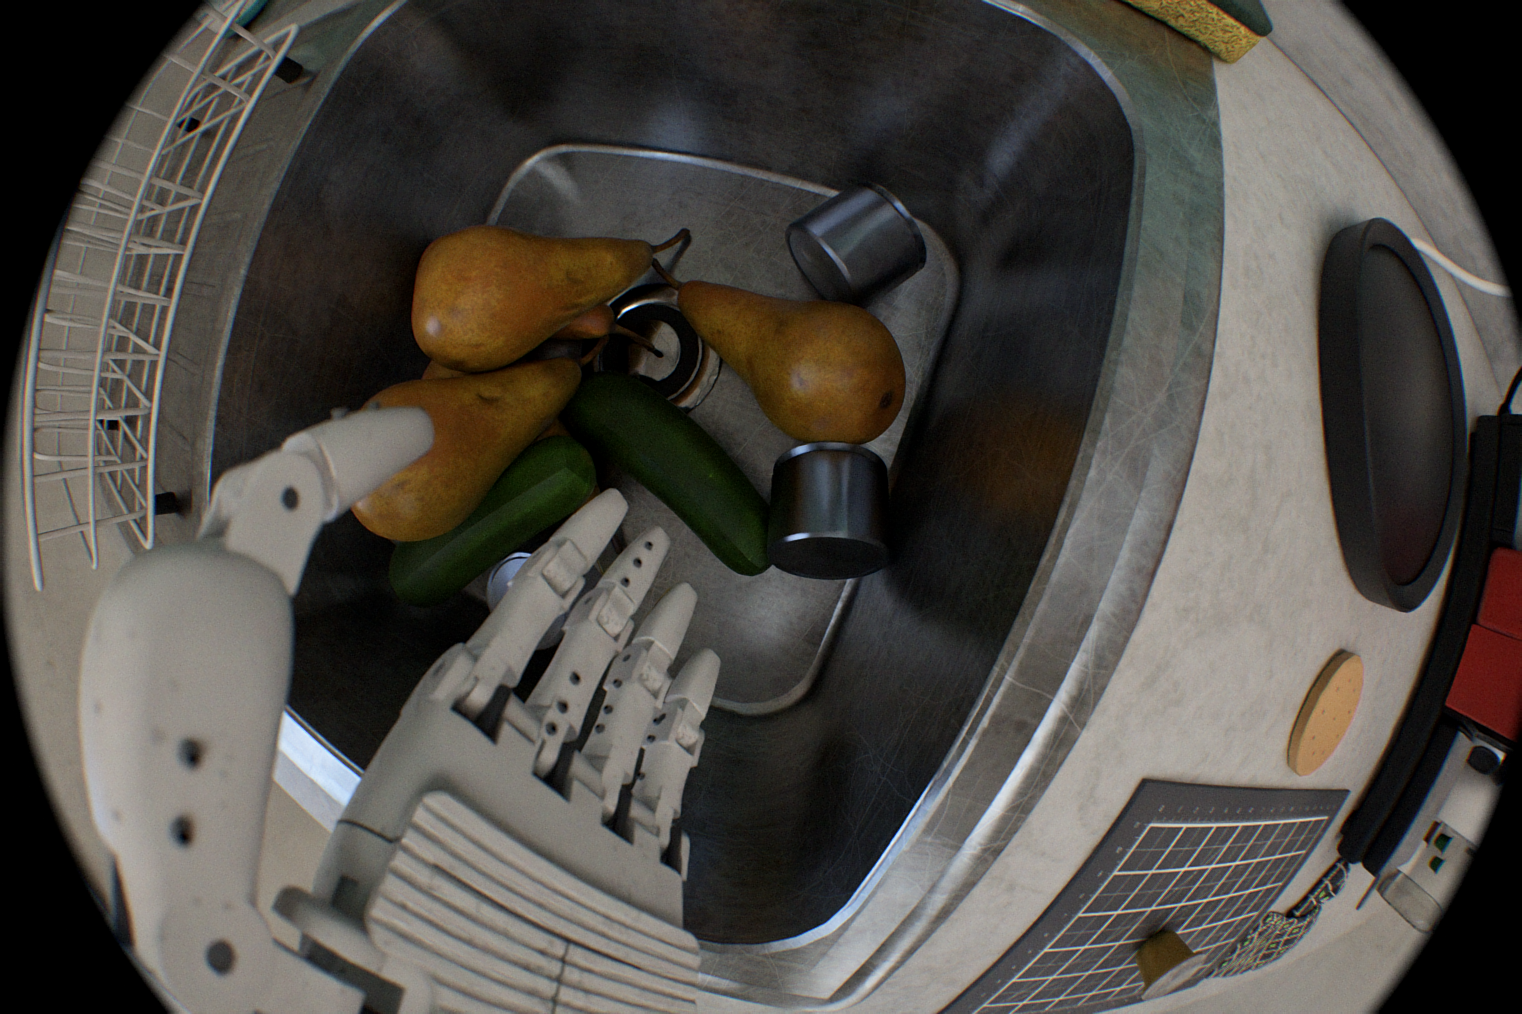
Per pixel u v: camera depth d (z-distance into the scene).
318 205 0.138
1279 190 0.087
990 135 0.159
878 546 0.219
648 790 0.116
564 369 0.230
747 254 0.268
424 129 0.173
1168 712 0.119
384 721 0.176
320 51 0.098
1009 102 0.134
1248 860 0.125
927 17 0.106
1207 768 0.121
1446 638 0.088
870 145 0.203
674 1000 0.064
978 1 0.090
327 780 0.145
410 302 0.239
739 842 0.200
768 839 0.200
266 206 0.109
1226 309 0.099
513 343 0.194
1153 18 0.077
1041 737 0.119
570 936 0.058
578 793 0.088
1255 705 0.117
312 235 0.145
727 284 0.271
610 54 0.162
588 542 0.131
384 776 0.054
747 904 0.163
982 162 0.178
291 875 0.472
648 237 0.269
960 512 0.178
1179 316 0.100
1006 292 0.189
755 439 0.283
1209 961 0.139
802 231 0.210
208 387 0.122
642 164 0.261
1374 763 0.117
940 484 0.209
